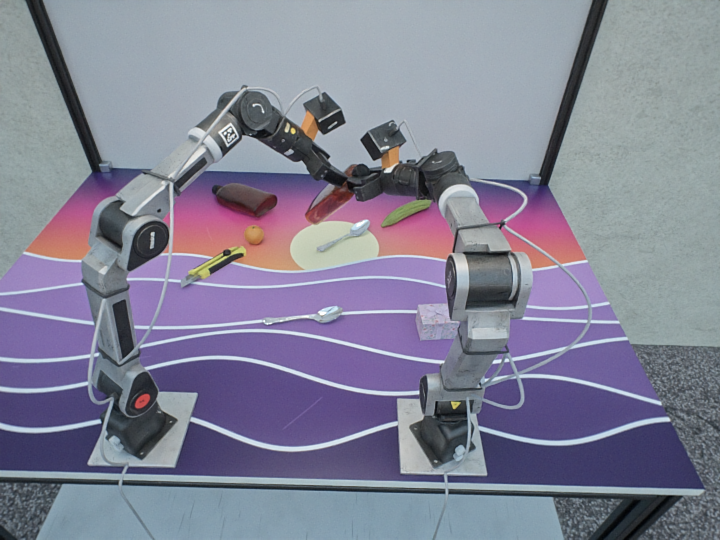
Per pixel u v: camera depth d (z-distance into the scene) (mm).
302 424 903
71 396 936
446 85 1385
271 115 762
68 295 1140
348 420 911
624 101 1461
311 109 822
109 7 1264
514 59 1334
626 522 968
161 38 1313
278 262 1247
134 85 1399
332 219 1395
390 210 1436
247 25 1287
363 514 1388
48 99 1487
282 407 929
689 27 1322
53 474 830
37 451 851
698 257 1858
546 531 1366
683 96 1447
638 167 1607
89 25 1294
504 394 963
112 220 660
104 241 675
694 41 1345
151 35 1308
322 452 862
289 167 1569
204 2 1252
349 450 866
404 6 1251
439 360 1023
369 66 1353
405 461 845
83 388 950
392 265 1249
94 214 674
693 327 2121
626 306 2042
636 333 2153
